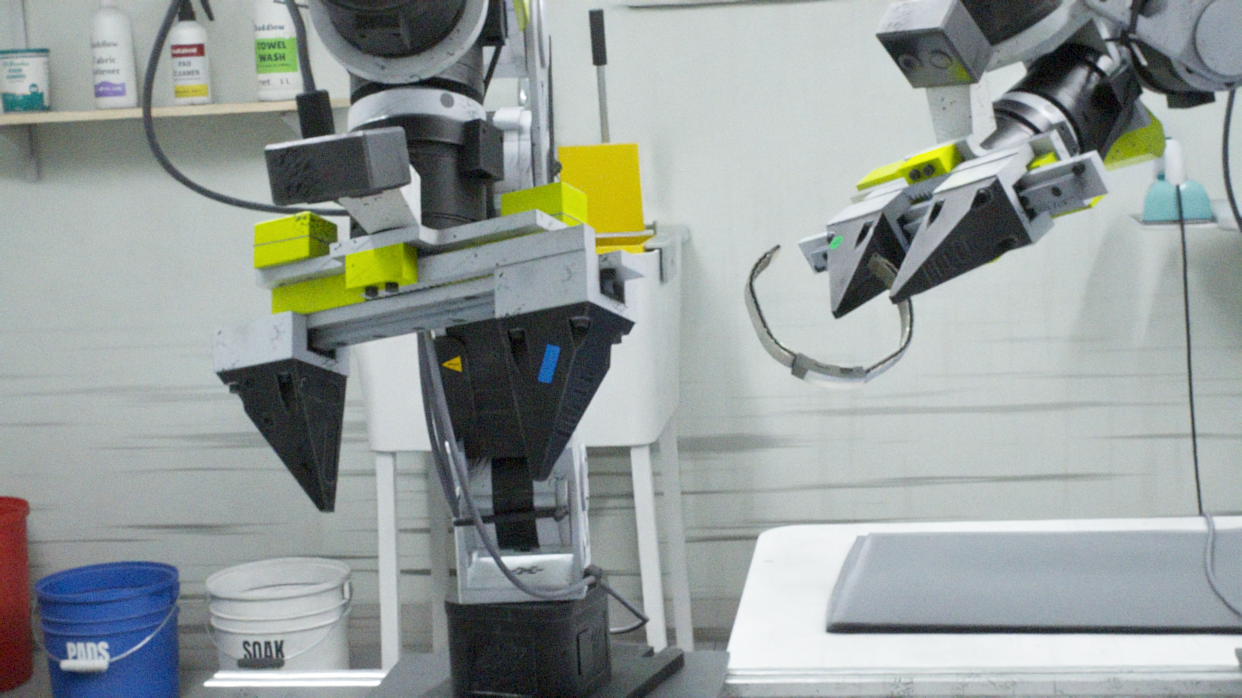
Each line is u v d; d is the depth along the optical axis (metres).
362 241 0.829
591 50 3.705
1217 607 1.536
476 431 1.188
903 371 4.101
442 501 4.098
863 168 4.056
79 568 4.034
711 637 4.216
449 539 4.271
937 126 1.044
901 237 1.041
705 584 4.214
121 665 3.834
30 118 4.031
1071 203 0.974
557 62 4.105
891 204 1.040
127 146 4.243
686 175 4.103
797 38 4.037
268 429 0.861
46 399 4.343
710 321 4.137
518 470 1.216
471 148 0.840
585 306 0.785
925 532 1.816
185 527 4.343
